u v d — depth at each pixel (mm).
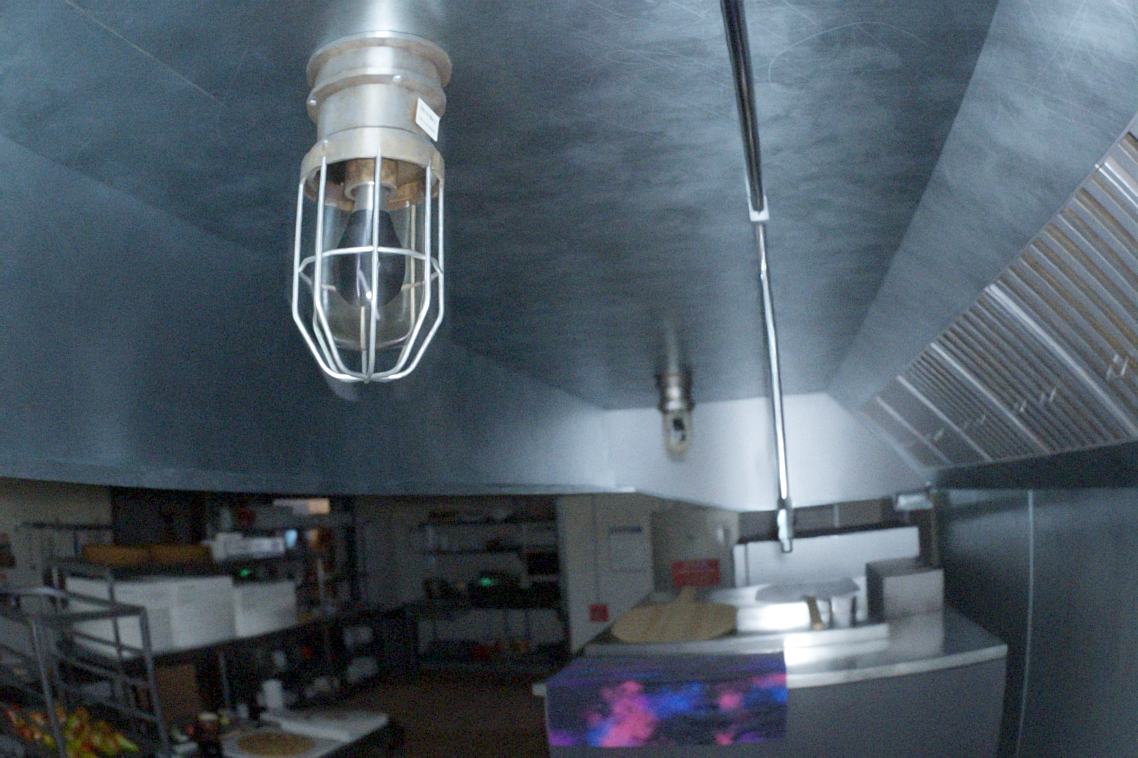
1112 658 1112
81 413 696
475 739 5755
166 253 859
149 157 702
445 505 8867
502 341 1802
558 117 741
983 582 2235
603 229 1083
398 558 8924
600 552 5209
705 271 1316
